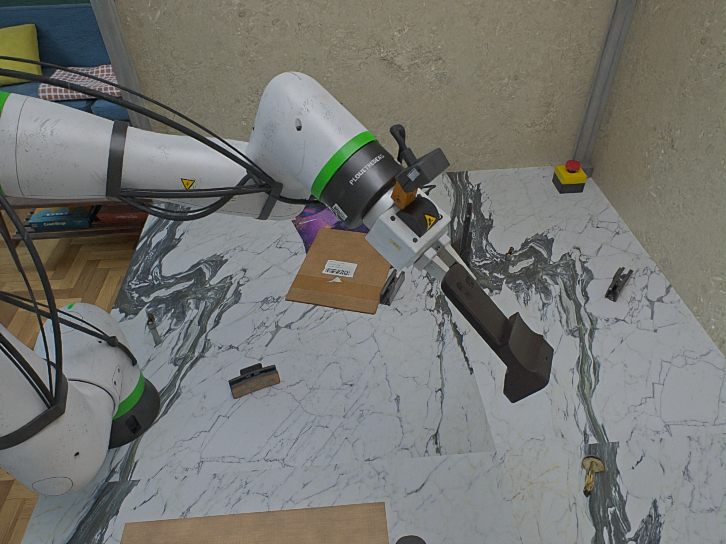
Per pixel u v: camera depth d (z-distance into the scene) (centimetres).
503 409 99.6
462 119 151.5
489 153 159.5
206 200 70.4
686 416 97.6
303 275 128.5
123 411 93.0
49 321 85.7
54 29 347.5
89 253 277.2
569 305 119.4
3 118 59.6
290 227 143.8
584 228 140.2
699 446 93.0
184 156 67.9
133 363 92.4
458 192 154.4
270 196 69.5
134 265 133.5
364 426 97.7
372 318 117.9
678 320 115.2
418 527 83.9
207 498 88.3
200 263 133.5
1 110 59.9
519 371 57.6
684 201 116.8
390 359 109.2
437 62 140.1
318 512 85.7
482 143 157.1
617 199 144.6
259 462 92.9
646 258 130.6
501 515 85.0
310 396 102.9
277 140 62.4
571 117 153.5
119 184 65.6
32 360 65.0
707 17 106.0
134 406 94.9
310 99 61.4
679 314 116.5
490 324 59.1
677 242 120.1
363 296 122.6
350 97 144.8
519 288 123.9
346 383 105.0
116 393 82.1
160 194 66.0
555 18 134.8
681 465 90.5
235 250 137.0
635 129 133.8
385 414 99.5
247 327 116.8
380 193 61.8
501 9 132.5
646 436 94.7
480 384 104.0
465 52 138.9
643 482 88.5
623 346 110.2
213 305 122.2
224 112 145.1
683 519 83.8
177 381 106.4
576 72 144.7
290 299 122.4
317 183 62.1
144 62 134.8
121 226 265.7
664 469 90.1
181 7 127.0
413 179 56.1
